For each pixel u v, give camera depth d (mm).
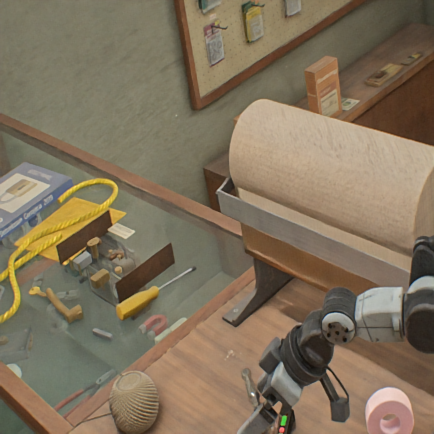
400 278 1225
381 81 3684
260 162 1431
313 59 3783
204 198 3513
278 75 3661
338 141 1330
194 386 1509
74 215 2109
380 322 959
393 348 1469
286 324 1586
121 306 1700
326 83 3472
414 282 969
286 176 1386
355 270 1297
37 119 2949
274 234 1429
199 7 3278
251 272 1743
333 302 976
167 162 3353
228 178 1535
